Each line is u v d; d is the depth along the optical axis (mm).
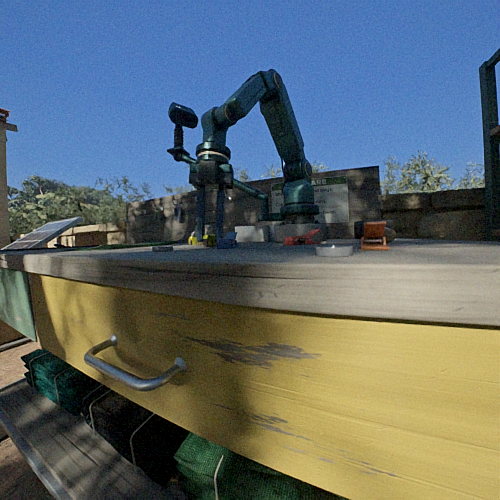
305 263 110
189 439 377
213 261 134
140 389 143
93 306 233
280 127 447
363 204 722
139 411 488
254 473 305
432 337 100
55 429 524
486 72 540
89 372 252
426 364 102
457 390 96
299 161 482
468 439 94
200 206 340
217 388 161
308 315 127
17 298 366
